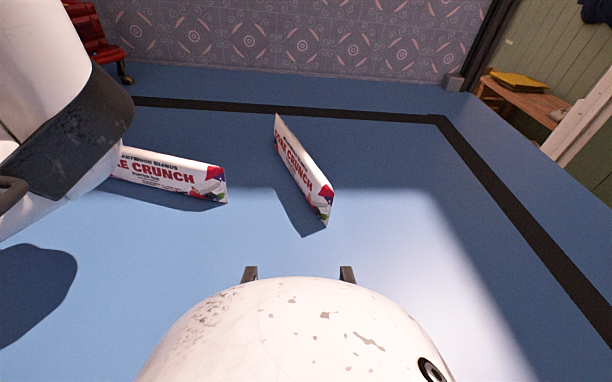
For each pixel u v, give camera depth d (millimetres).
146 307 189
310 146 357
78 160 128
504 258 252
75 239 223
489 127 450
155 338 176
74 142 123
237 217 257
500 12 462
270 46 502
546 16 1821
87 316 182
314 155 343
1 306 181
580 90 1621
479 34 503
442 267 238
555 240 275
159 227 240
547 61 1814
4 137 108
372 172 329
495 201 310
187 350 52
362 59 528
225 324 55
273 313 56
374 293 71
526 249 262
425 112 468
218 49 500
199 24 472
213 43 493
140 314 186
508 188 331
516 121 2039
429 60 537
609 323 214
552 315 215
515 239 271
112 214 245
